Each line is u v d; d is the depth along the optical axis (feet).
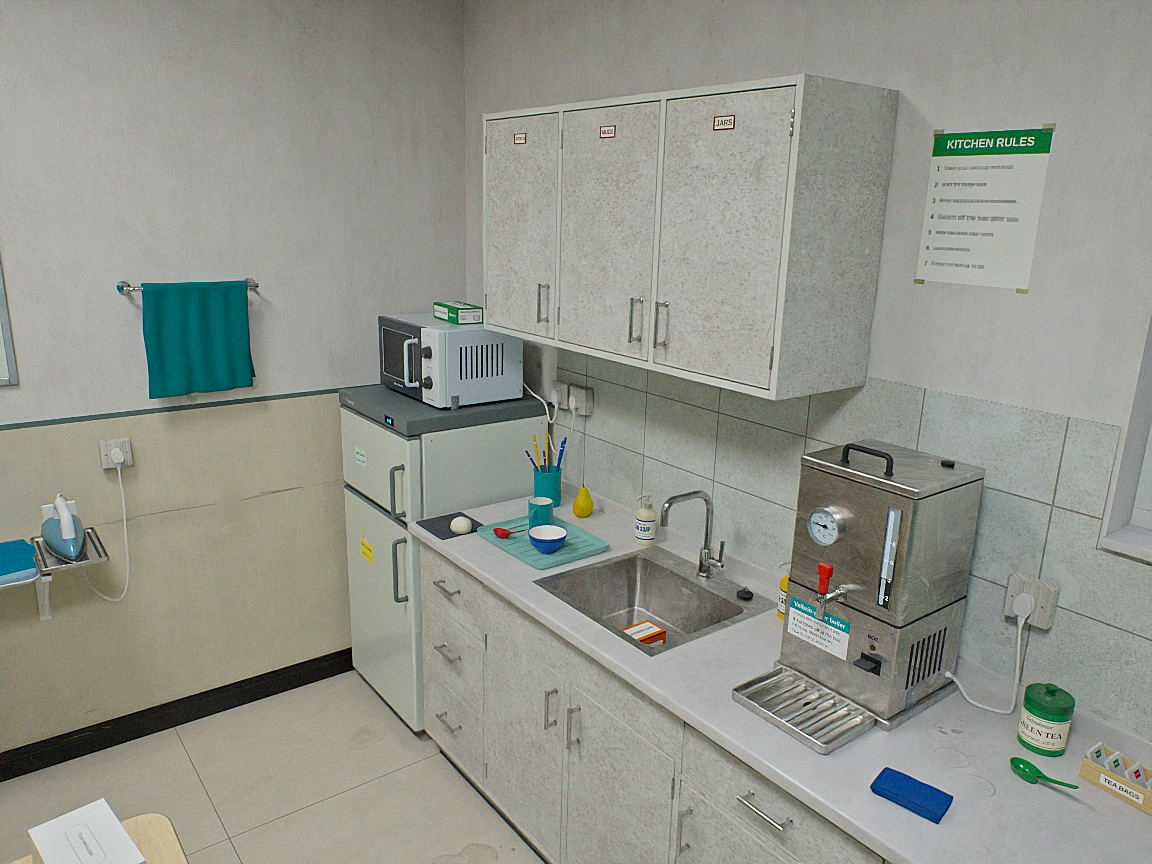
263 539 10.108
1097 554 5.283
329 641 10.962
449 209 10.620
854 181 5.811
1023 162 5.326
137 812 8.538
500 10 9.560
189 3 8.394
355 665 10.881
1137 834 4.609
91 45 7.983
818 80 5.352
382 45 9.649
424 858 8.049
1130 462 5.228
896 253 6.108
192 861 7.931
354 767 9.309
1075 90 5.039
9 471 8.356
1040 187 5.267
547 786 7.472
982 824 4.651
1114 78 4.870
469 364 9.138
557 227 7.514
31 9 7.650
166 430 9.163
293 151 9.316
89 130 8.124
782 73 6.669
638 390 8.547
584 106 6.990
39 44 7.742
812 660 5.884
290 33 9.025
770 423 7.236
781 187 5.533
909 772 5.067
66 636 9.016
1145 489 5.363
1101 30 4.888
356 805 8.726
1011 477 5.647
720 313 6.114
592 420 9.226
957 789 4.929
